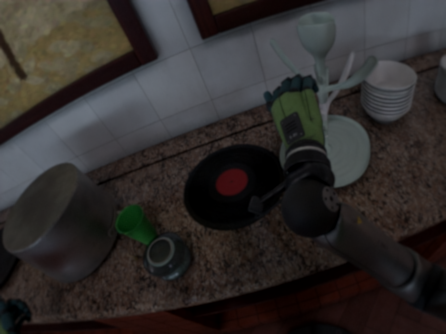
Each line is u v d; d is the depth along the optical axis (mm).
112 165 960
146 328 913
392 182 523
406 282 314
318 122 326
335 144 649
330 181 278
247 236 571
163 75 761
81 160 952
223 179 712
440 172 486
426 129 575
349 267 826
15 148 851
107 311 550
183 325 924
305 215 262
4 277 741
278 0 602
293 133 340
